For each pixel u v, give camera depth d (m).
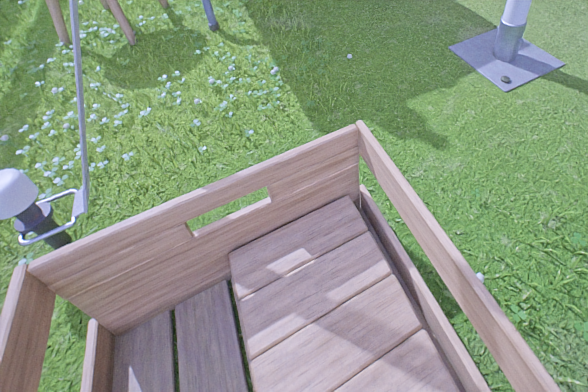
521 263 0.536
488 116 0.768
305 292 0.446
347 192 0.556
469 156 0.691
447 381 0.376
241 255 0.485
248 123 0.794
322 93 0.856
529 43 0.952
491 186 0.638
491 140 0.717
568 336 0.470
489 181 0.646
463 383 0.425
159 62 0.974
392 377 0.380
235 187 0.434
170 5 1.257
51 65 1.014
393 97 0.831
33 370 0.341
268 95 0.862
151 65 0.944
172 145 0.757
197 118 0.815
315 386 0.378
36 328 0.357
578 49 0.928
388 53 0.963
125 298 0.452
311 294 0.443
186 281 0.491
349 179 0.539
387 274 0.458
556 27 1.011
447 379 0.377
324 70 0.922
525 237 0.566
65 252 0.373
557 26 1.014
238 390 0.438
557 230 0.572
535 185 0.635
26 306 0.353
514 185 0.637
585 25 1.010
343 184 0.539
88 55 1.042
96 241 0.381
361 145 0.498
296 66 0.943
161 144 0.761
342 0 1.208
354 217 0.518
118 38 1.106
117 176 0.704
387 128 0.759
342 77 0.898
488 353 0.459
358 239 0.493
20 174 0.518
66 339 0.503
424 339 0.402
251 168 0.439
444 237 0.360
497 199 0.618
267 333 0.415
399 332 0.409
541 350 0.460
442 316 0.436
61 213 0.650
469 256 0.549
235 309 0.513
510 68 0.878
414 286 0.479
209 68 0.959
